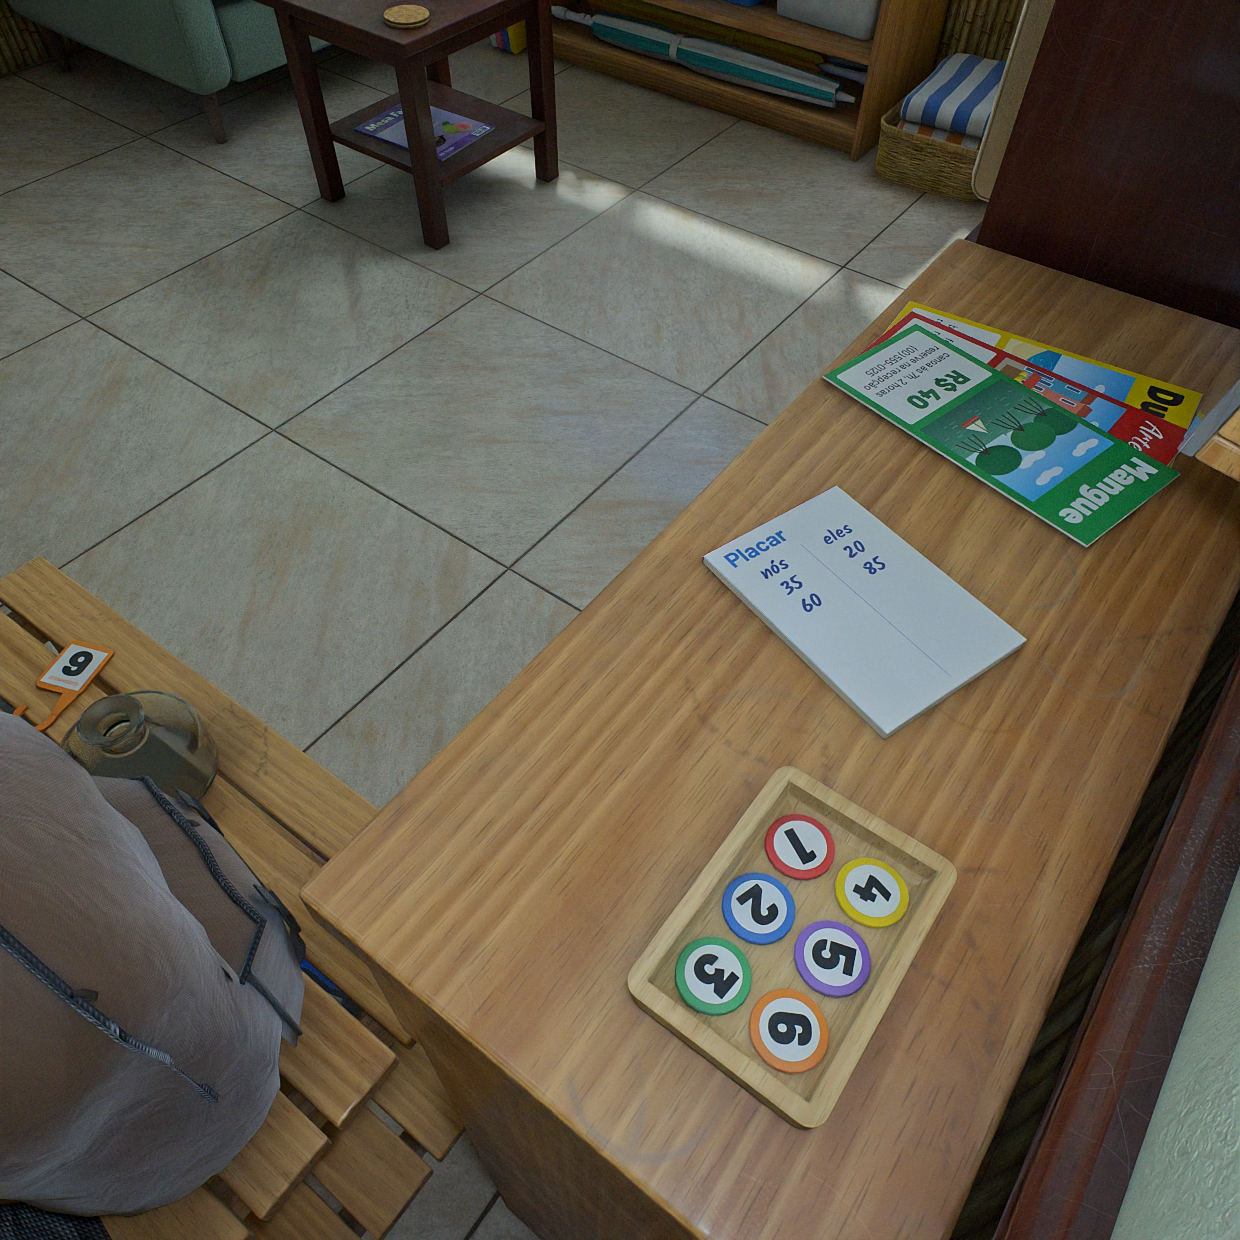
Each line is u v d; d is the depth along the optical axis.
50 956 0.437
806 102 2.608
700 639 0.517
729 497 0.587
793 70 2.563
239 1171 0.656
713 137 2.641
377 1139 0.946
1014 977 0.405
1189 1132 0.280
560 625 1.550
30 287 2.135
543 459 1.804
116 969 0.459
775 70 2.575
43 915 0.443
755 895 0.414
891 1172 0.359
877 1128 0.368
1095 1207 0.297
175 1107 0.538
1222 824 0.379
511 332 2.060
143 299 2.115
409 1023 0.520
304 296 2.134
